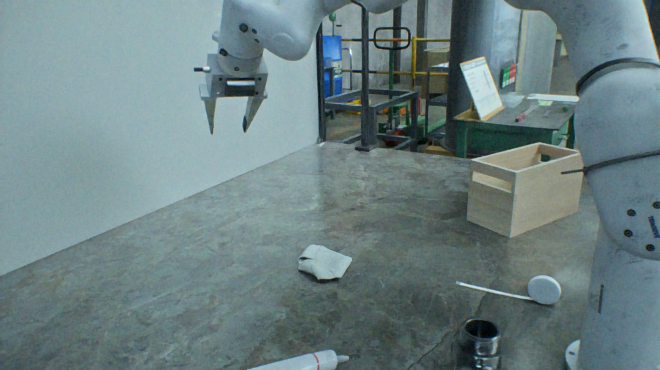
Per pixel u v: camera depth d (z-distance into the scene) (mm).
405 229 1143
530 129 2516
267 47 756
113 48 1126
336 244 1078
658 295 588
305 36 728
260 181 1504
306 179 1510
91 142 1112
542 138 2492
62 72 1034
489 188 1108
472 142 2749
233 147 1523
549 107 2943
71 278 969
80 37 1056
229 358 729
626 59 524
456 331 701
